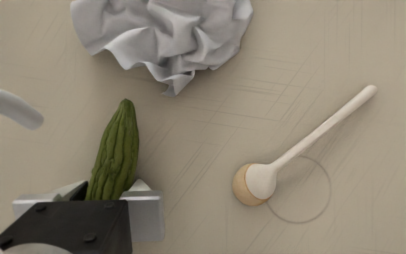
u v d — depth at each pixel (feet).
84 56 0.818
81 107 0.813
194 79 0.812
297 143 0.804
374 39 0.811
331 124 0.759
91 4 0.704
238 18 0.731
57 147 0.810
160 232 0.619
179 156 0.805
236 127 0.807
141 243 0.798
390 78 0.807
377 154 0.800
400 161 0.799
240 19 0.734
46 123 0.812
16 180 0.808
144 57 0.775
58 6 0.823
